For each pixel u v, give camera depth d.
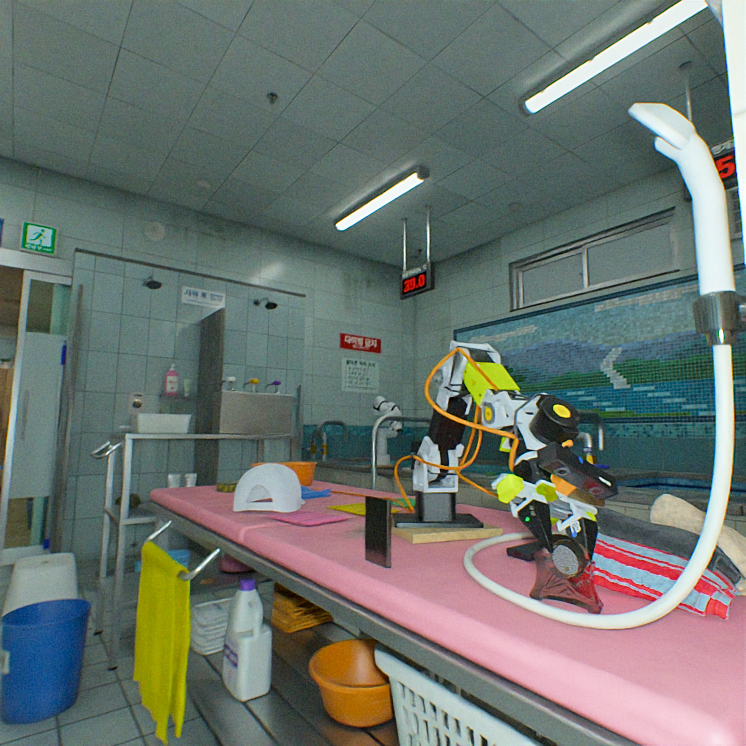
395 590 0.636
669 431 3.434
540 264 4.548
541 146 3.316
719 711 0.358
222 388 4.058
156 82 2.739
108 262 3.626
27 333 3.432
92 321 3.525
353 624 0.682
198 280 4.024
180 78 2.707
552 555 0.605
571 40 2.426
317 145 3.325
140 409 3.657
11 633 1.501
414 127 3.122
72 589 1.852
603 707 0.400
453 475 1.014
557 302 4.248
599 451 3.833
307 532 0.996
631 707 0.384
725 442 0.429
